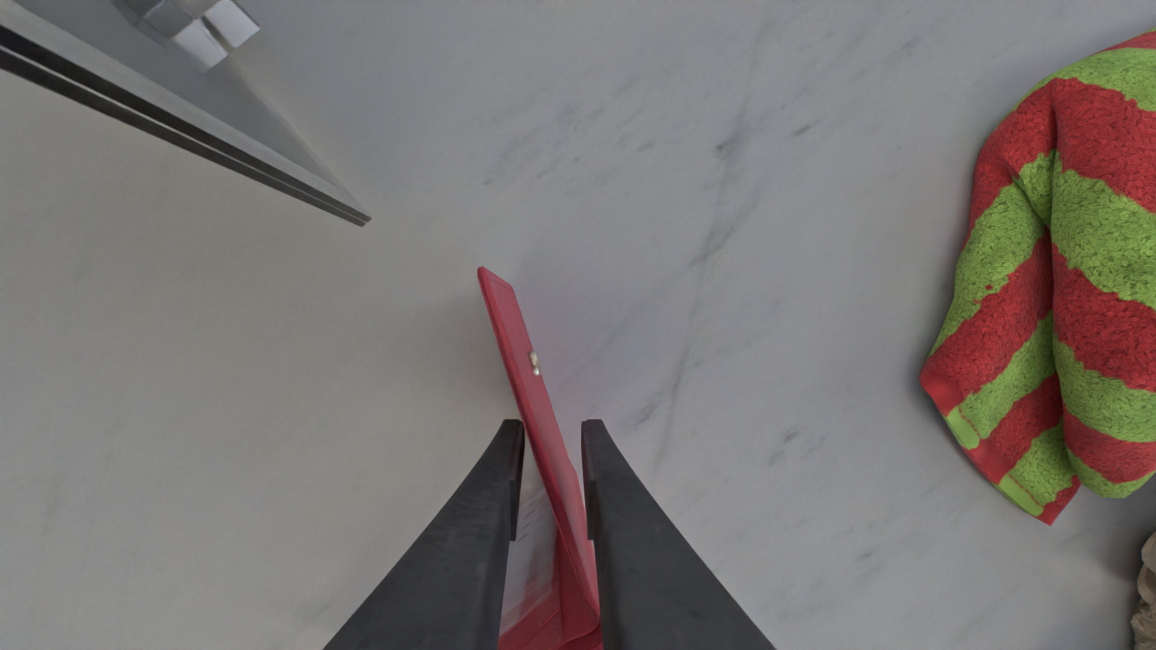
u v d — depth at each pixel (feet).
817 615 0.596
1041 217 0.535
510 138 0.555
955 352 0.541
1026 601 0.615
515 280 0.559
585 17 0.557
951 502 0.604
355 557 0.554
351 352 0.548
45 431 0.527
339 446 0.550
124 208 0.527
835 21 0.578
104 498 0.533
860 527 0.597
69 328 0.526
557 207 0.560
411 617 0.185
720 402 0.580
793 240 0.581
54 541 0.531
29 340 0.524
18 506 0.527
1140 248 0.444
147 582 0.539
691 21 0.566
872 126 0.585
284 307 0.542
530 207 0.558
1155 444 0.481
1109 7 0.603
